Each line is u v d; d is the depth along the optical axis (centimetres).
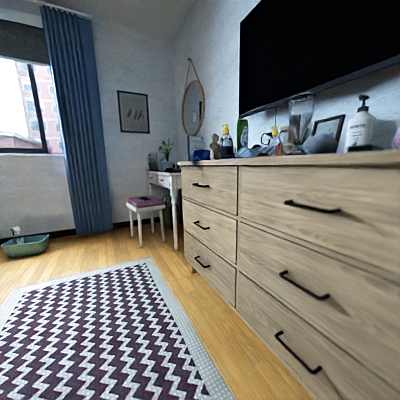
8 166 197.3
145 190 263.6
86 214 222.4
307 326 57.2
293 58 90.7
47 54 193.5
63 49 190.9
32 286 133.1
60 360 82.1
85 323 100.6
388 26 61.6
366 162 39.0
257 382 72.4
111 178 242.0
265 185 66.5
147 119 248.6
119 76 228.3
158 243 203.4
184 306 111.8
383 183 38.4
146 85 243.0
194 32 198.2
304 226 54.7
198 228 119.3
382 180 38.4
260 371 76.2
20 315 107.5
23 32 183.9
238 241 84.3
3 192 198.7
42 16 182.5
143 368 77.9
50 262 166.4
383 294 40.3
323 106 93.8
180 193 282.3
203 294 122.0
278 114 117.4
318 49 80.6
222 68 162.4
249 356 82.0
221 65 163.2
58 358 82.9
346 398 49.4
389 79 72.6
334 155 44.1
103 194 228.7
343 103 86.2
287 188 58.6
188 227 133.9
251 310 80.4
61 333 95.1
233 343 88.1
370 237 41.1
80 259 170.7
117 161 242.0
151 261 164.8
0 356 84.6
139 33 230.7
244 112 124.4
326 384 53.9
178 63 241.9
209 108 187.5
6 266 161.7
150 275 143.7
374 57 65.4
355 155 40.5
